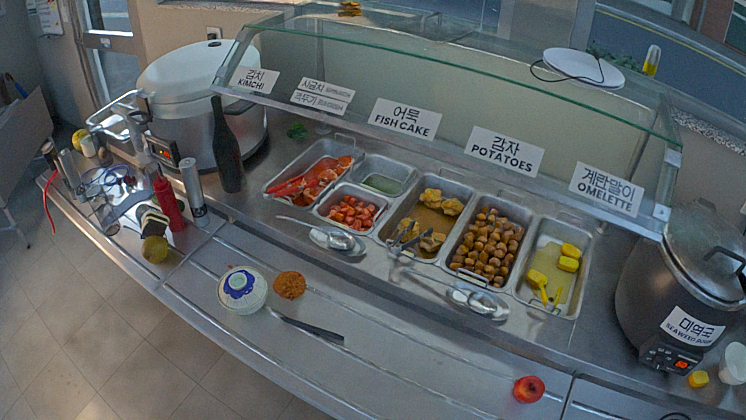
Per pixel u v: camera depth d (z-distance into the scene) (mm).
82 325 1743
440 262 1029
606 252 1068
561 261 1099
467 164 712
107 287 1946
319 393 822
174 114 1063
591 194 644
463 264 1084
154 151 1186
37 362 1517
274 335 921
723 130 848
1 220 2255
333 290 1025
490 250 1089
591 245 1082
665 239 724
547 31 943
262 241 1135
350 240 1068
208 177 1252
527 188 676
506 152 699
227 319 942
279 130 1455
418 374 865
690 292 649
